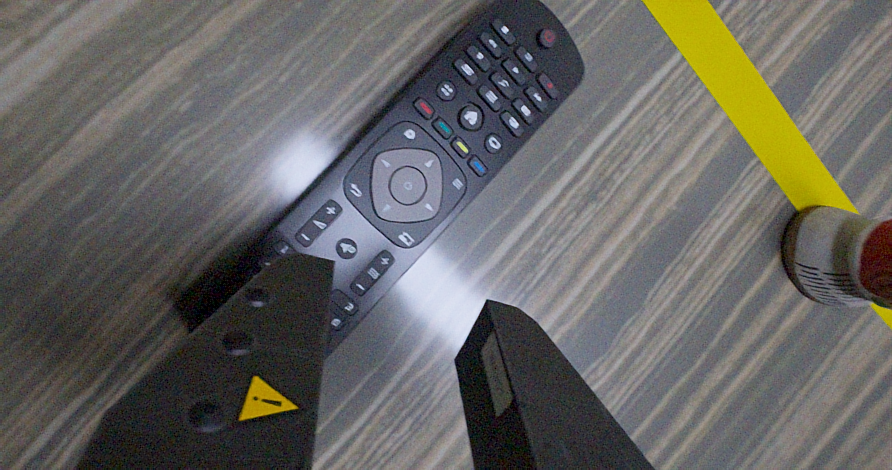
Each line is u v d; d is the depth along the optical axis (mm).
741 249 278
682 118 260
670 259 266
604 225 254
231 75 204
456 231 235
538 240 246
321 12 210
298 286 126
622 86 249
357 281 203
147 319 205
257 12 204
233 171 208
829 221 267
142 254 202
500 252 242
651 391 272
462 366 154
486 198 237
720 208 271
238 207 210
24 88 186
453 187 209
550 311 252
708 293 275
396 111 201
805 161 283
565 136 244
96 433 81
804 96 278
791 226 279
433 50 224
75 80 190
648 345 268
